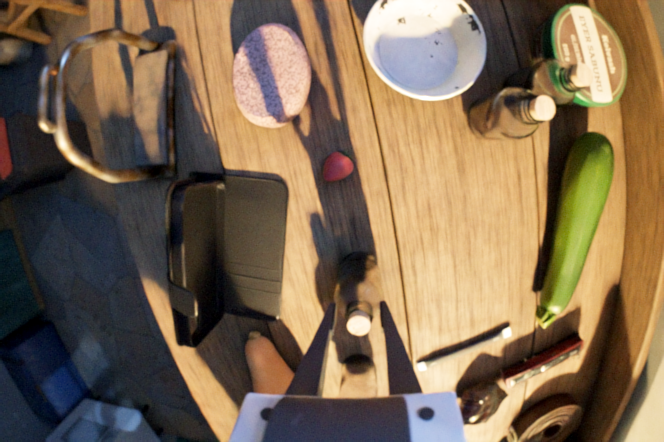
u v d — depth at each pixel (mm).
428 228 277
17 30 816
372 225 282
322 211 284
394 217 279
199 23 252
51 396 1304
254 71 224
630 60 182
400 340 175
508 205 264
